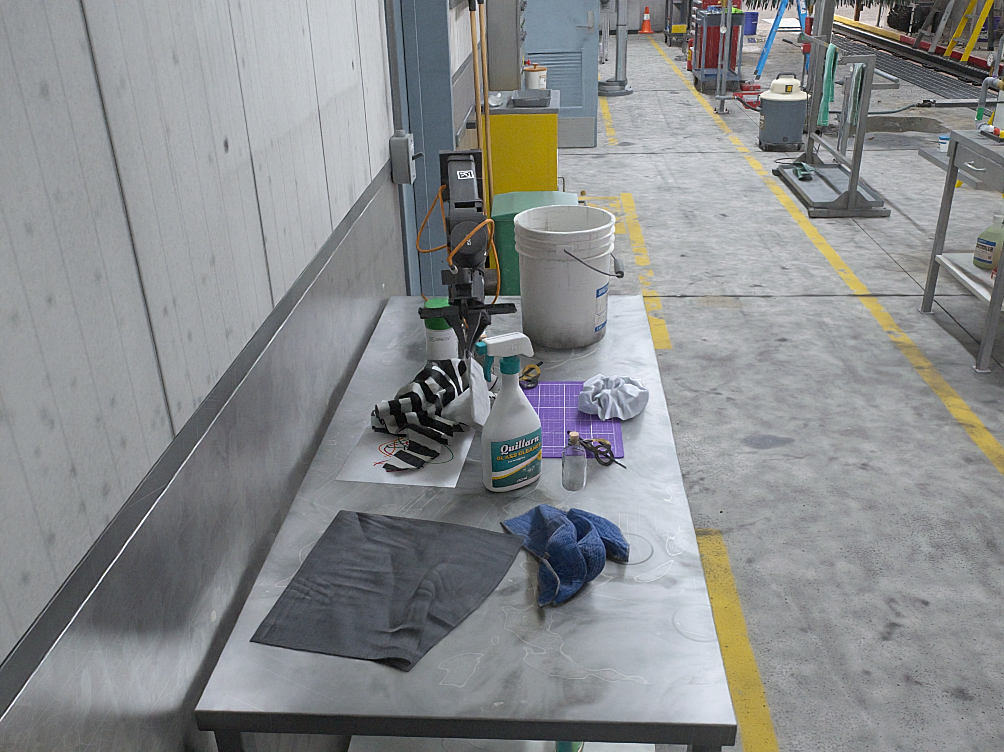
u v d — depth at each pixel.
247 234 1.315
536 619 1.226
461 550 1.359
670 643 1.177
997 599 2.571
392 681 1.131
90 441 0.878
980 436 3.385
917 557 2.751
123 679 0.945
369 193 2.138
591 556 1.271
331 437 1.690
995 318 3.763
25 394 0.771
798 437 3.416
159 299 1.028
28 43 0.775
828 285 4.847
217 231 1.200
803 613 2.541
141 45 0.983
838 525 2.908
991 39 13.260
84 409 0.866
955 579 2.654
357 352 2.024
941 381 3.798
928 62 12.206
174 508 1.068
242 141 1.294
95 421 0.887
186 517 1.103
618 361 1.954
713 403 3.679
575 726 1.069
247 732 1.148
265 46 1.393
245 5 1.305
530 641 1.188
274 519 1.441
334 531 1.418
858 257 5.240
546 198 4.185
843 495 3.060
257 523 1.360
